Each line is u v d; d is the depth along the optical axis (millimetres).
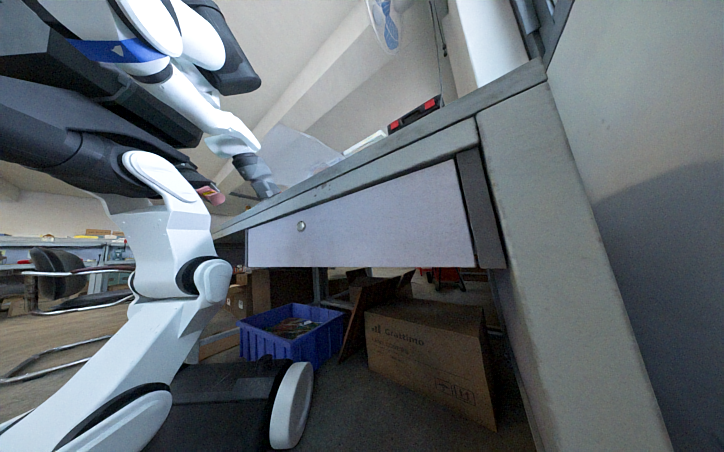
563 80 318
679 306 205
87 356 913
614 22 208
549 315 98
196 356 753
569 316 94
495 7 470
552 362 96
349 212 210
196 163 3151
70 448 215
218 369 518
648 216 218
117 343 334
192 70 379
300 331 865
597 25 230
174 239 392
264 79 1750
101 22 199
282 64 1624
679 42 157
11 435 235
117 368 301
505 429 430
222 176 3275
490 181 123
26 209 3751
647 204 216
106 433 241
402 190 168
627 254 262
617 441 82
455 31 687
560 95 335
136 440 267
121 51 220
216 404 410
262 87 1830
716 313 172
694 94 154
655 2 167
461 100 134
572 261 94
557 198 99
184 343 391
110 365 305
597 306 88
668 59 167
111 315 1681
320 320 973
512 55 440
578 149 318
